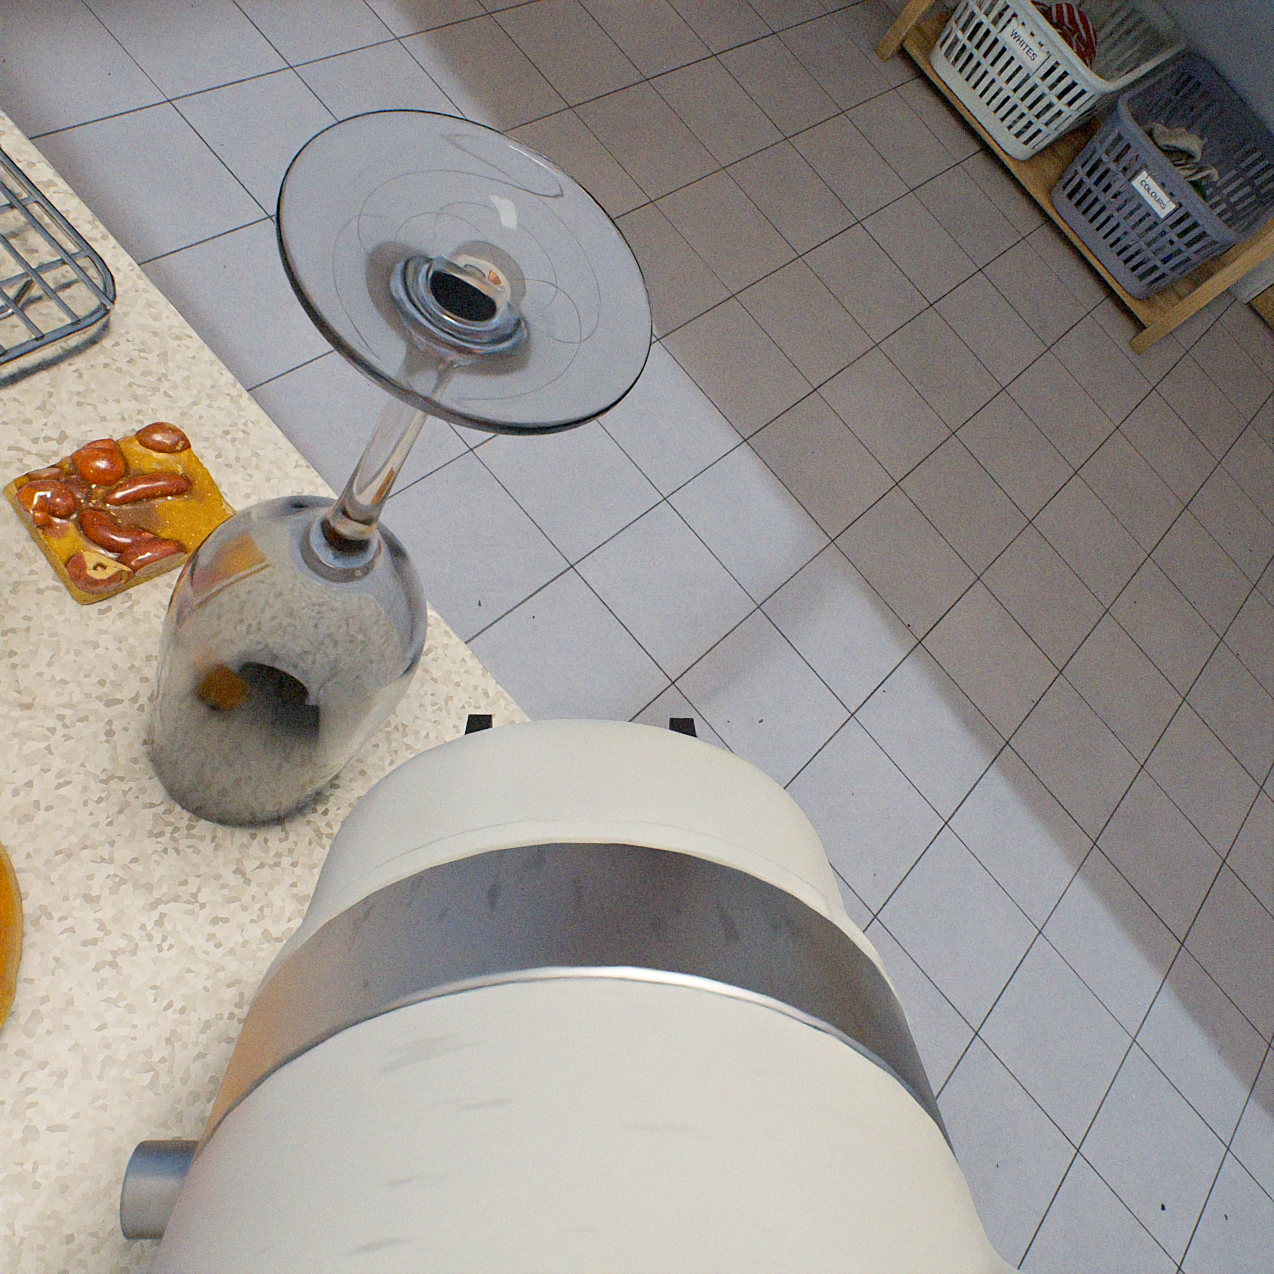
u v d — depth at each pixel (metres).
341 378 1.453
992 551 1.896
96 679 0.332
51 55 1.448
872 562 1.757
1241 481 2.340
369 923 0.109
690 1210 0.076
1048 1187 1.453
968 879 1.594
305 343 1.449
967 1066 1.470
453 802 0.146
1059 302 2.296
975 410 2.028
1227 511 2.271
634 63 1.980
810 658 1.623
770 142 2.068
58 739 0.321
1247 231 2.172
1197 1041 1.669
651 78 1.985
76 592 0.336
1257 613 2.177
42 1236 0.276
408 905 0.108
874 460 1.853
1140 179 2.188
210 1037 0.309
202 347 0.391
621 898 0.104
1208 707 1.994
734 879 0.113
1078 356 2.249
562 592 1.476
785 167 2.058
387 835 0.145
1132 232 2.256
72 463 0.346
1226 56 2.423
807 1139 0.085
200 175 1.478
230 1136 0.095
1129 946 1.682
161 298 0.391
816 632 1.648
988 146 2.413
